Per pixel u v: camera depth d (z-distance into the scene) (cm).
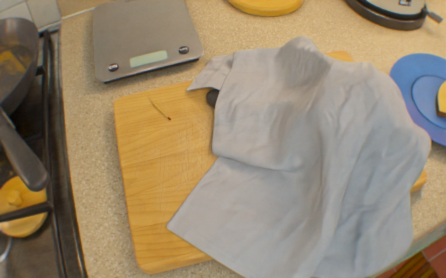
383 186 35.9
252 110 44.6
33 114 53.6
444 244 126.4
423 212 40.7
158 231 38.2
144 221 38.9
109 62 54.2
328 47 58.5
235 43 59.2
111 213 41.8
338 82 36.3
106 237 40.0
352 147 33.6
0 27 56.6
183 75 55.0
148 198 40.6
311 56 42.2
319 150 37.0
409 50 58.5
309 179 39.4
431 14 59.1
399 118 33.9
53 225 39.8
